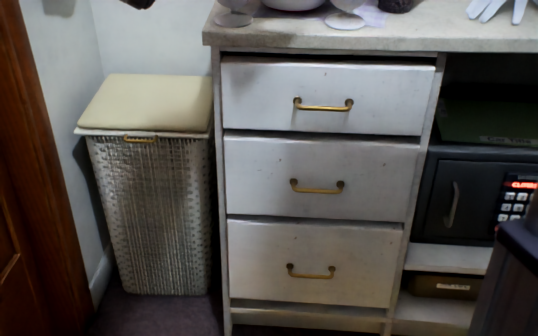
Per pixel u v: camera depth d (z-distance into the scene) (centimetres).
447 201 127.6
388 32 98.3
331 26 100.0
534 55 144.9
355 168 113.5
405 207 118.1
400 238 122.9
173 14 145.1
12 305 124.1
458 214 129.4
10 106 110.5
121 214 143.1
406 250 127.0
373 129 108.1
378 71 101.4
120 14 146.2
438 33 97.7
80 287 142.8
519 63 146.3
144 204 140.6
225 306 141.7
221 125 112.0
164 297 159.8
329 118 107.4
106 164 133.9
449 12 107.0
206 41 100.0
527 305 44.2
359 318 140.5
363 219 120.7
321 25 101.4
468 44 97.1
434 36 96.8
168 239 147.3
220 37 99.4
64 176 132.5
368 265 128.1
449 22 102.3
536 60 145.6
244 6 110.3
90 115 129.4
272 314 142.1
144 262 152.9
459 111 134.2
